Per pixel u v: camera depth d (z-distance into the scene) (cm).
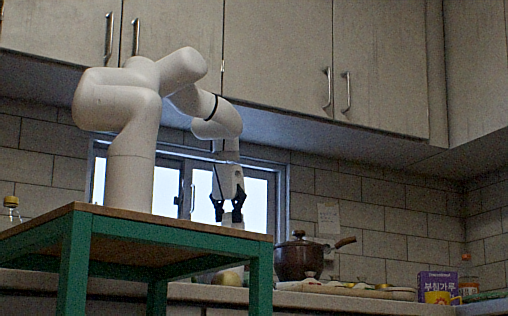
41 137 243.8
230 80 244.7
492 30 277.3
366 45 275.8
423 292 285.9
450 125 288.9
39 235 140.8
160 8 238.3
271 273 155.6
